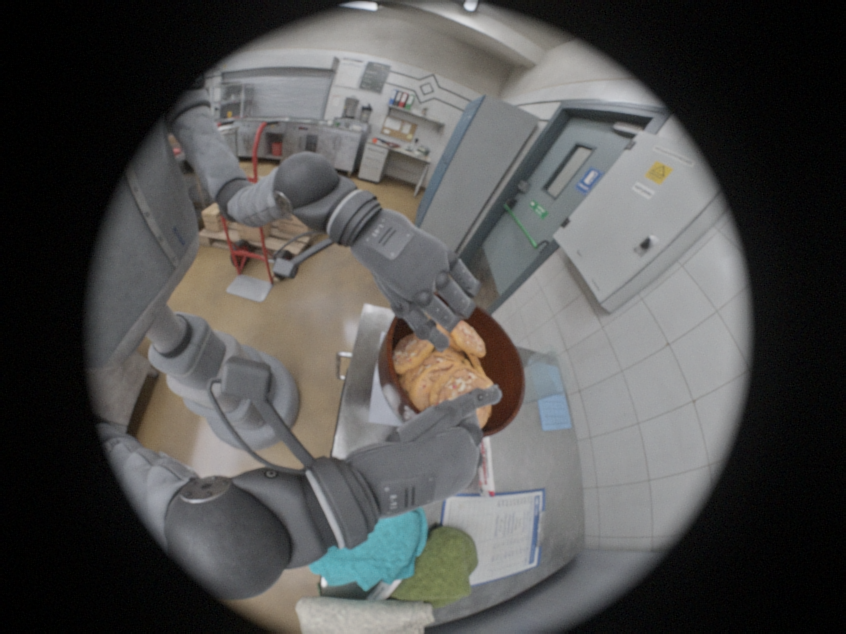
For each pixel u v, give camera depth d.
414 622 0.134
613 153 0.575
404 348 0.363
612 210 0.490
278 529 0.060
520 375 0.361
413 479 0.110
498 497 0.342
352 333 1.431
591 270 0.593
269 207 0.177
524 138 1.174
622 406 0.472
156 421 0.539
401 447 0.122
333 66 1.476
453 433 0.136
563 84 0.695
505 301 1.300
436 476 0.116
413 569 0.186
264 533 0.051
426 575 0.178
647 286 0.448
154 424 0.523
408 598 0.146
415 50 1.405
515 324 1.163
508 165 1.419
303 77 1.573
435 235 2.154
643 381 0.421
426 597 0.146
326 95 1.971
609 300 0.534
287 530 0.064
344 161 2.678
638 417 0.403
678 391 0.295
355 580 0.170
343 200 0.158
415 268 0.173
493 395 0.172
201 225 1.325
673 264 0.344
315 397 1.100
